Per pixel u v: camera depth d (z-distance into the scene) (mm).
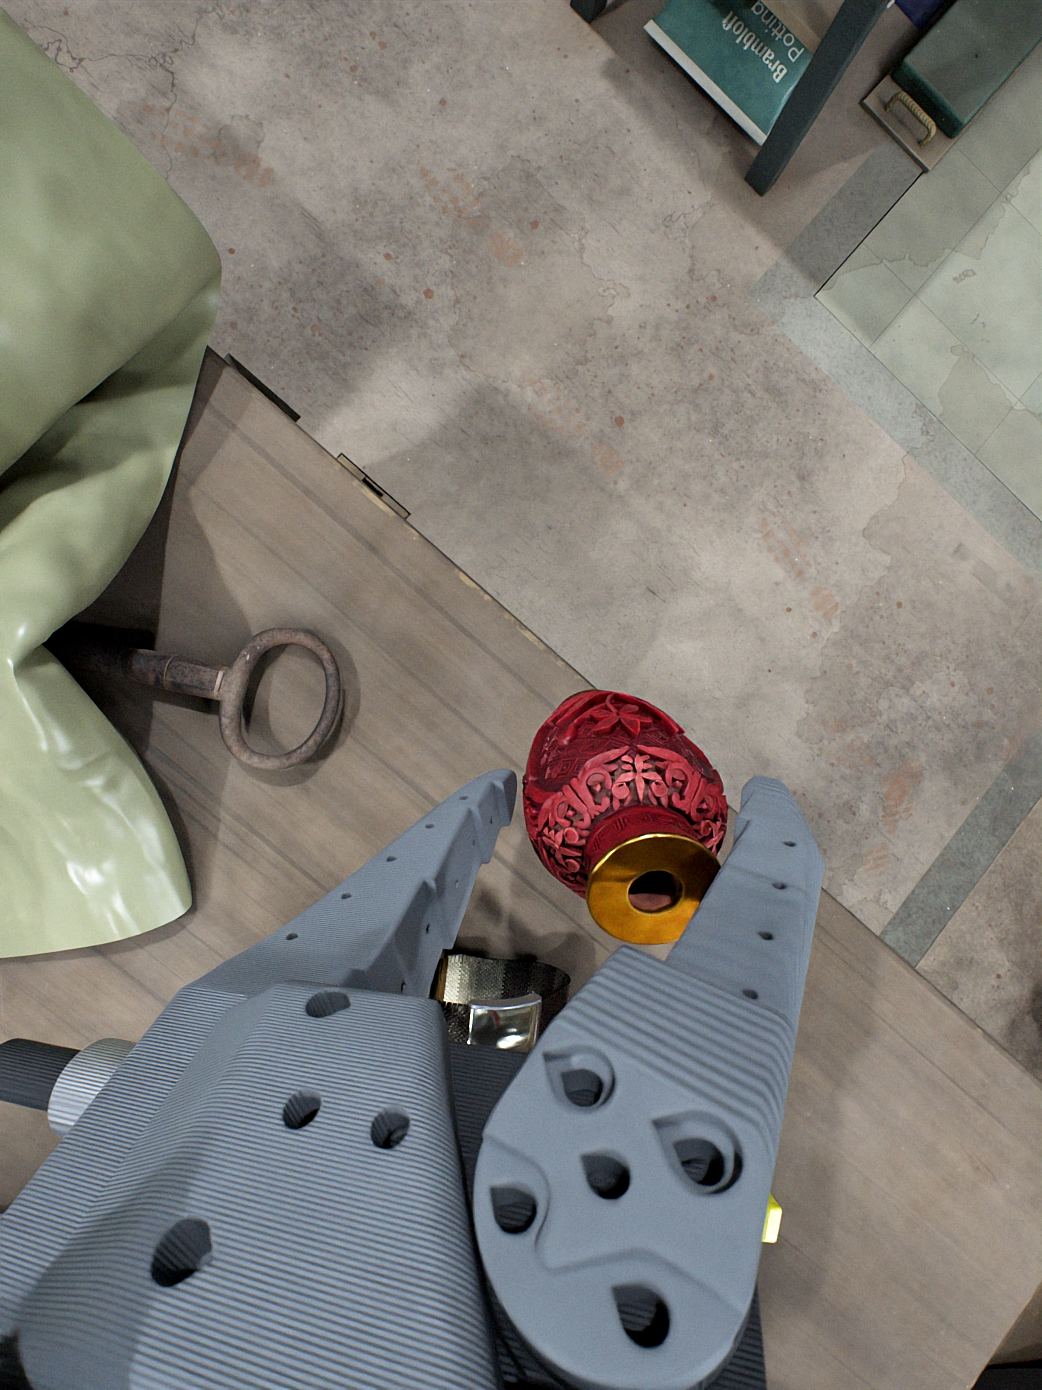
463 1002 191
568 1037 51
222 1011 68
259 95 1024
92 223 143
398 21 1056
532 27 1086
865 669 1142
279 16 1031
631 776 103
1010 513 1188
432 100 1061
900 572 1155
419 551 194
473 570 1053
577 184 1091
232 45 1020
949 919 1155
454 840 102
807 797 1122
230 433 187
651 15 1115
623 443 1091
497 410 1064
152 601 184
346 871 189
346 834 189
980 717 1170
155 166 1000
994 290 1194
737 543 1115
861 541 1146
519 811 196
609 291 1094
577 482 1079
